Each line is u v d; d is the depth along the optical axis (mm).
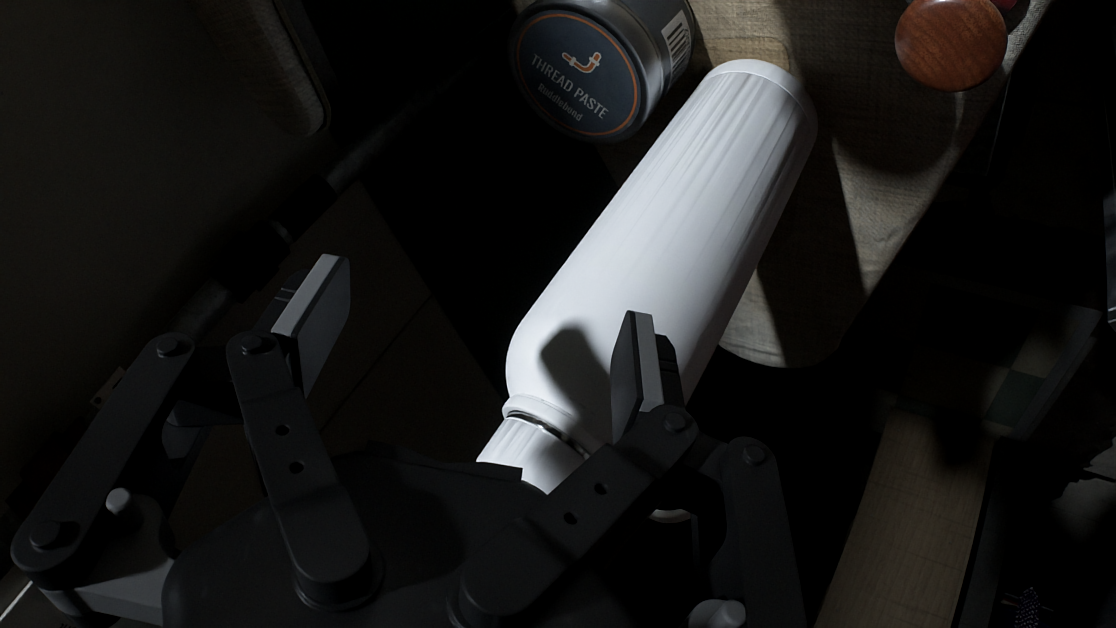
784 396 2305
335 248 524
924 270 1453
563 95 349
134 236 369
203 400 117
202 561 81
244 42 306
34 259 313
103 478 85
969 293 1415
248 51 311
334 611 80
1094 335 1253
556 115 366
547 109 366
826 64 313
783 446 2624
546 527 94
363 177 527
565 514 98
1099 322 1220
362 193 534
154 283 390
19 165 293
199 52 372
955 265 1382
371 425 615
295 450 96
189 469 115
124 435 93
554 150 763
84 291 346
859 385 1980
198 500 456
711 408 2724
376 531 93
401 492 101
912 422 1894
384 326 599
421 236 607
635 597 3279
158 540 87
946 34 186
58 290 330
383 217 562
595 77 325
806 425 2377
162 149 370
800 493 2905
